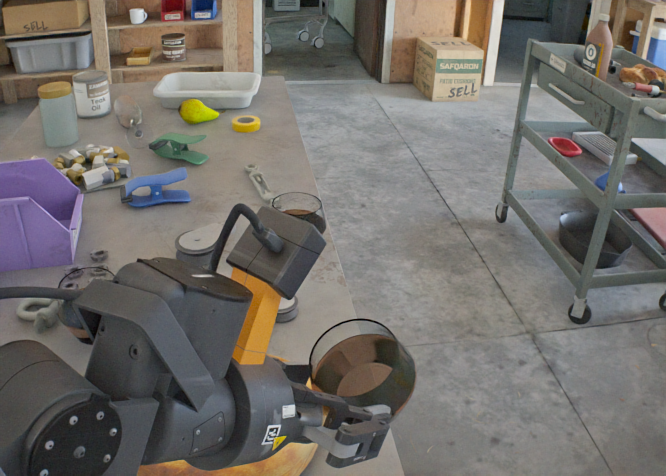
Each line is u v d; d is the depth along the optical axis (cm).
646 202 193.0
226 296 29.7
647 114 174.6
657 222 259.5
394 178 310.2
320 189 296.6
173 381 29.8
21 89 407.2
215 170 116.6
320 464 59.4
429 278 235.6
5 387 23.8
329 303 82.4
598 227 192.1
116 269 87.1
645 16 406.7
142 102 150.6
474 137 365.1
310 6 726.8
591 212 258.7
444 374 190.2
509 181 261.3
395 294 226.0
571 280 212.4
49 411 22.9
